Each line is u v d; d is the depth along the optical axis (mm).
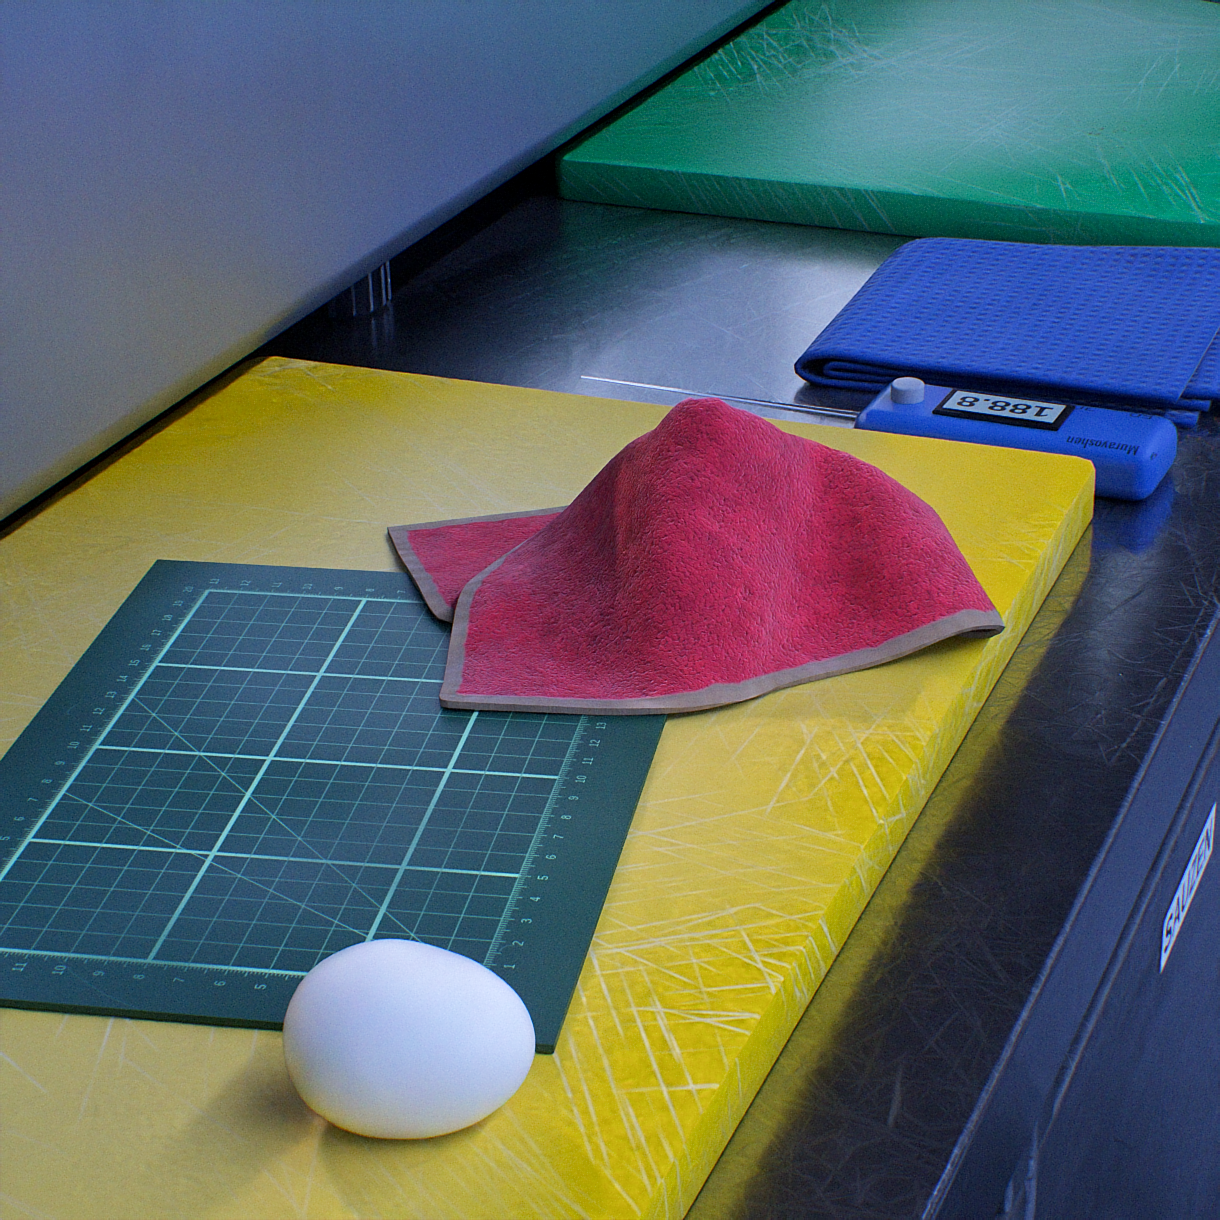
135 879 674
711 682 750
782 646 770
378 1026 560
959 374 1006
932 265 1113
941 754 749
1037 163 1213
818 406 1009
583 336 1084
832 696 757
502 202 1248
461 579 819
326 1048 563
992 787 749
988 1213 640
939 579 778
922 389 955
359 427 949
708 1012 620
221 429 950
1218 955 1094
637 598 765
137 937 650
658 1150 574
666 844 687
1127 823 739
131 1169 573
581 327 1093
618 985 630
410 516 878
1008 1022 647
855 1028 647
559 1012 617
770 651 766
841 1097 622
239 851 685
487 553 844
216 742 737
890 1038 643
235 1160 575
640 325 1093
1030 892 699
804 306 1109
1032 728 779
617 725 740
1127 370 1000
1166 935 953
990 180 1192
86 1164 575
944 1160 600
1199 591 858
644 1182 564
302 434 944
